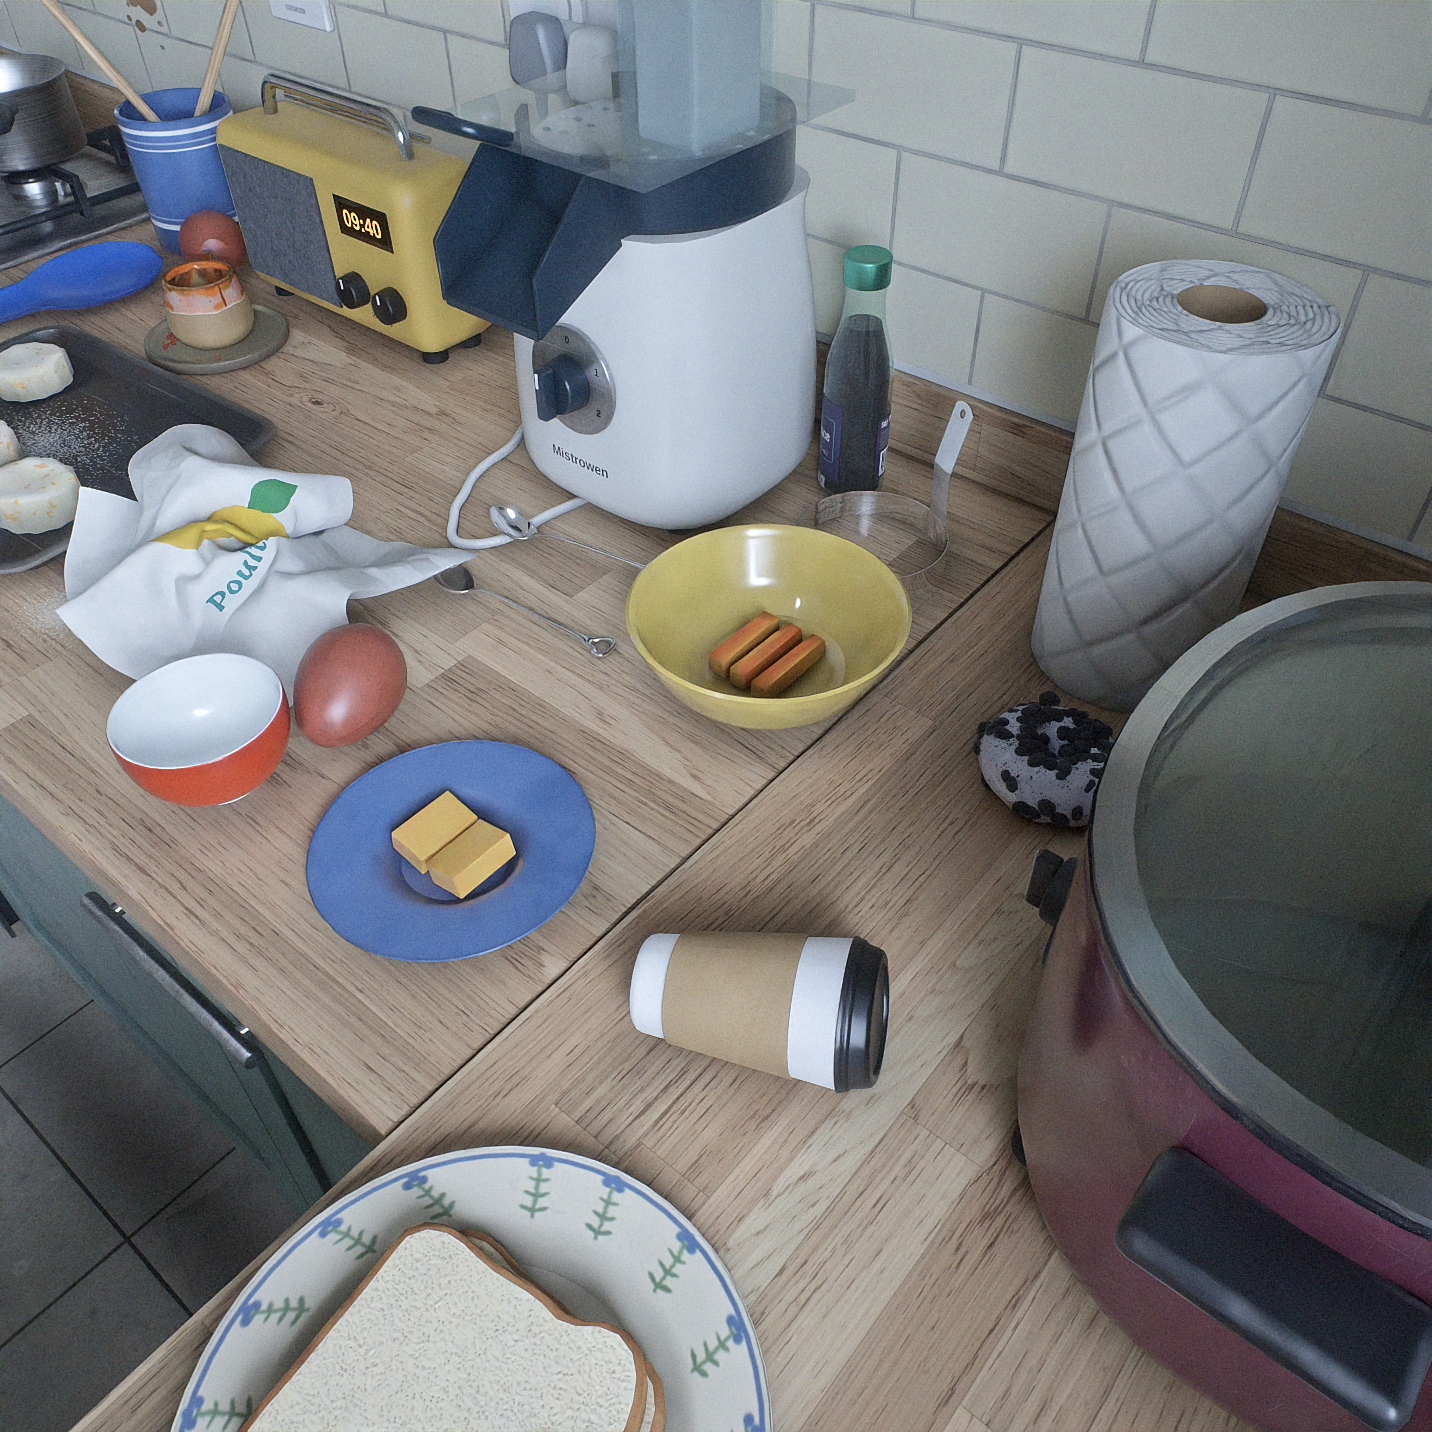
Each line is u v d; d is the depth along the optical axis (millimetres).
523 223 726
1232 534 618
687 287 717
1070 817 623
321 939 592
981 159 756
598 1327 425
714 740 690
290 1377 414
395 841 613
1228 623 475
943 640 752
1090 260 745
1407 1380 308
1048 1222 462
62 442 930
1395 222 627
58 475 843
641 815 649
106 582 715
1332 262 657
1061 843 632
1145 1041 358
